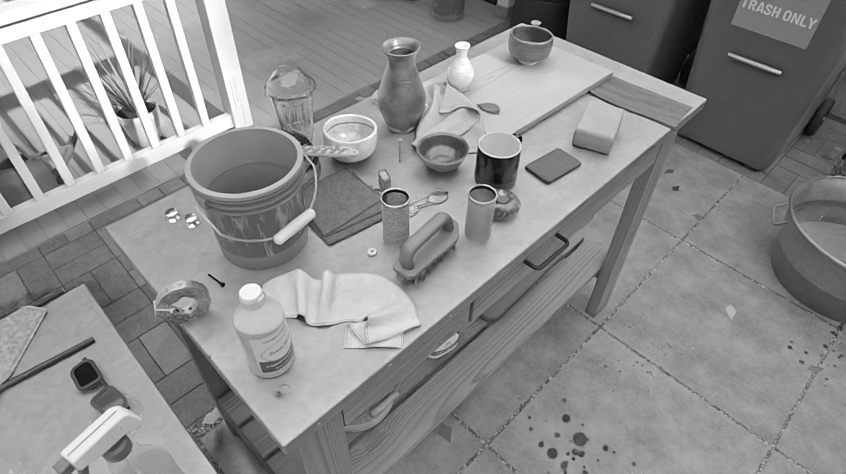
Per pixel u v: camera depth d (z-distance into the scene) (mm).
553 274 1803
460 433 1667
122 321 1943
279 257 983
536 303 1720
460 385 1519
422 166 1202
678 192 2454
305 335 894
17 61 3259
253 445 1396
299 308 904
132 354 981
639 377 1804
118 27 3575
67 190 2221
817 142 2733
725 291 2059
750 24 2217
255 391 823
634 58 2680
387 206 965
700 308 2003
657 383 1788
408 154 1232
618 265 1809
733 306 2010
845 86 2788
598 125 1233
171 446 864
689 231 2284
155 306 862
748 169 2576
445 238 999
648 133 1296
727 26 2287
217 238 973
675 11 2470
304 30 3548
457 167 1168
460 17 3661
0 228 2108
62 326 1021
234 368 850
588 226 2298
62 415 897
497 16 3716
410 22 3640
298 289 932
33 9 1796
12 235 2240
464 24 3625
